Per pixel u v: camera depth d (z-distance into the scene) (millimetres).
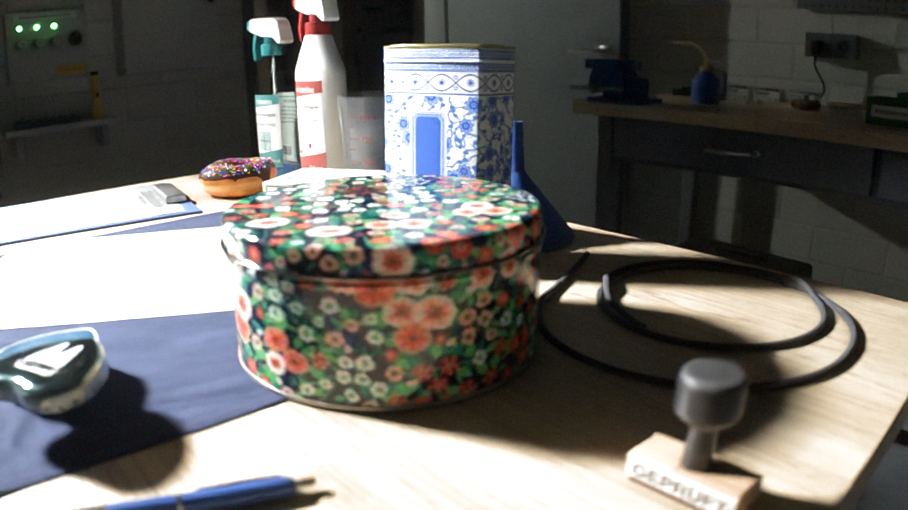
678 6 2141
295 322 335
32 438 304
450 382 346
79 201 857
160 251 625
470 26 2741
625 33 2195
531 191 627
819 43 1750
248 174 847
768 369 372
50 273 563
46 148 1948
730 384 237
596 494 270
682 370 252
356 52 5455
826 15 1766
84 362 309
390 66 538
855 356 378
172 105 2200
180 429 322
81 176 2047
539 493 273
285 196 425
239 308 368
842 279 1928
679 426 319
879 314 439
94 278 549
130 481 278
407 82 531
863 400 326
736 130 1498
